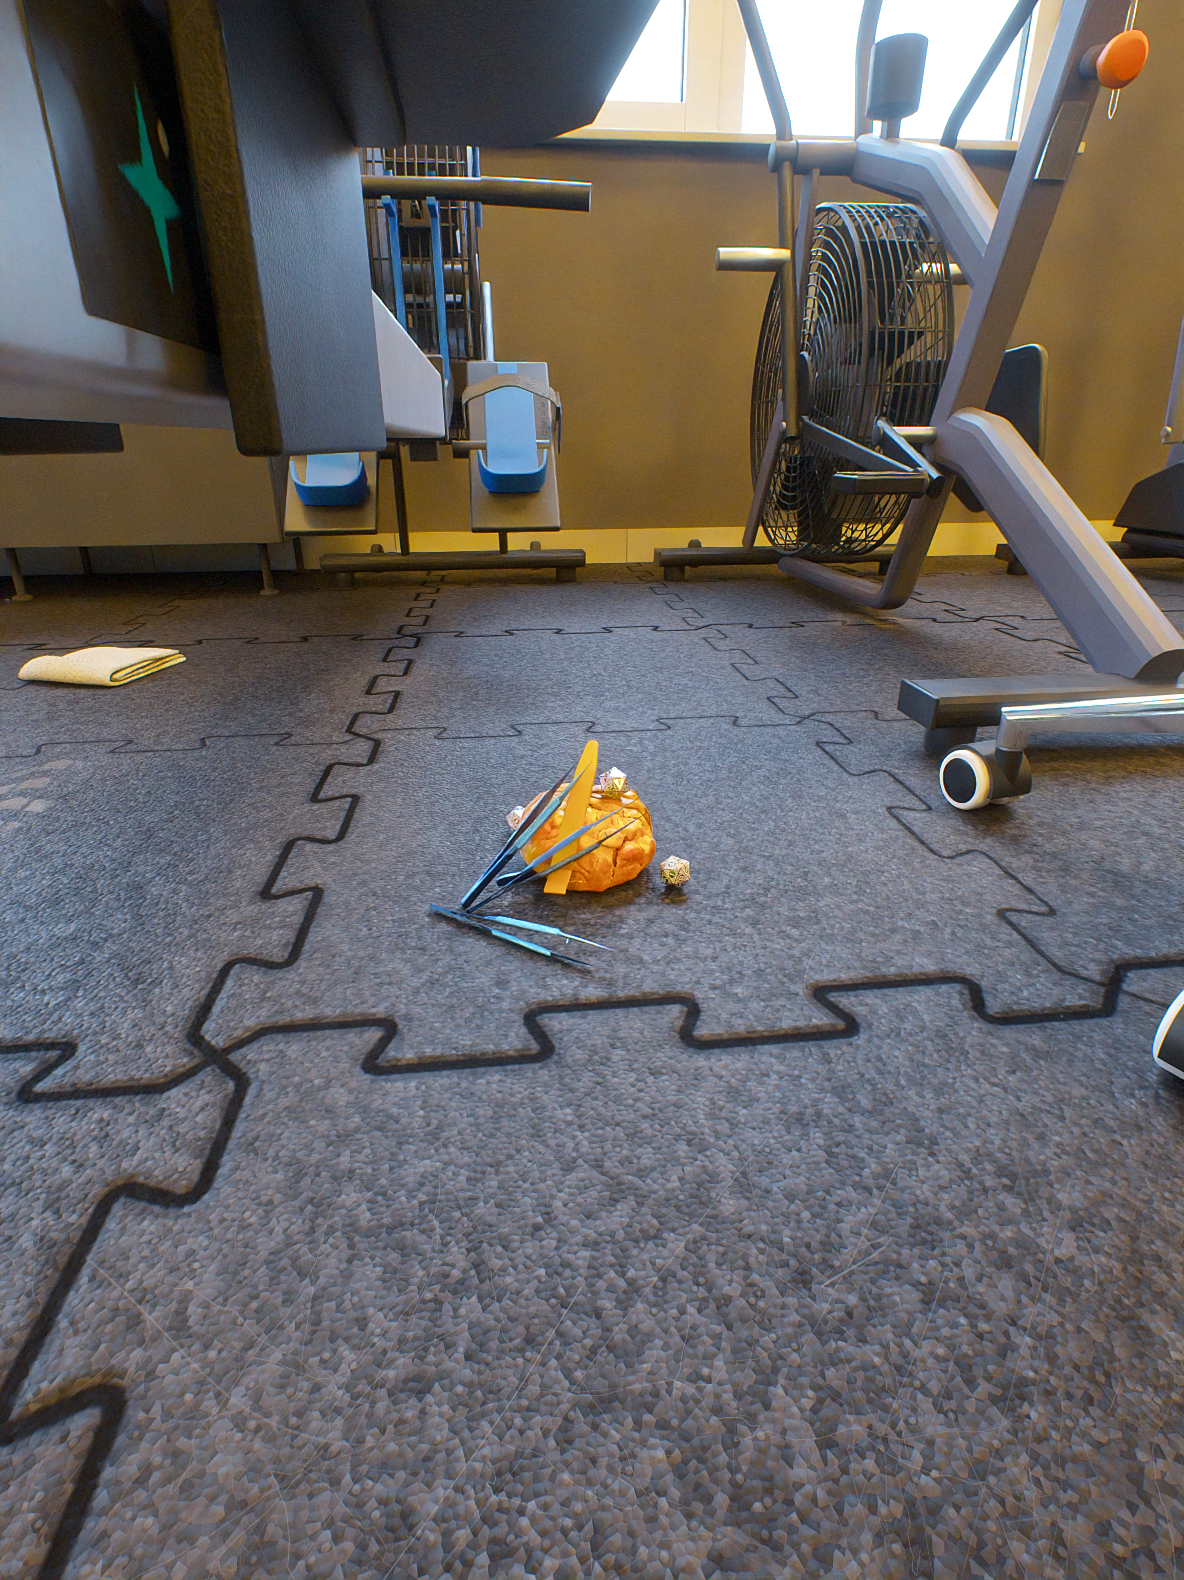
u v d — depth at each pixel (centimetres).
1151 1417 26.0
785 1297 29.7
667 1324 28.9
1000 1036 42.7
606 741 85.3
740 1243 31.8
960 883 57.4
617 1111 38.1
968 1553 22.9
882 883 57.5
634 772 77.2
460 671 112.0
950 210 109.2
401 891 57.0
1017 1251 31.4
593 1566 22.7
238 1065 41.1
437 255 117.4
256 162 16.0
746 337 195.8
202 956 49.9
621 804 59.0
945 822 66.6
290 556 203.8
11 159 10.6
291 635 134.0
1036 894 56.0
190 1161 35.6
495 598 164.8
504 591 172.6
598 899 55.8
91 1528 23.5
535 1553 22.9
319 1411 26.3
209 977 47.9
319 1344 28.3
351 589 176.3
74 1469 24.9
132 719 93.3
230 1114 38.1
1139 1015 44.1
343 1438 25.6
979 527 219.4
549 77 26.8
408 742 85.5
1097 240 195.5
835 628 136.1
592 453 202.5
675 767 78.3
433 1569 22.6
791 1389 26.8
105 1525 23.6
